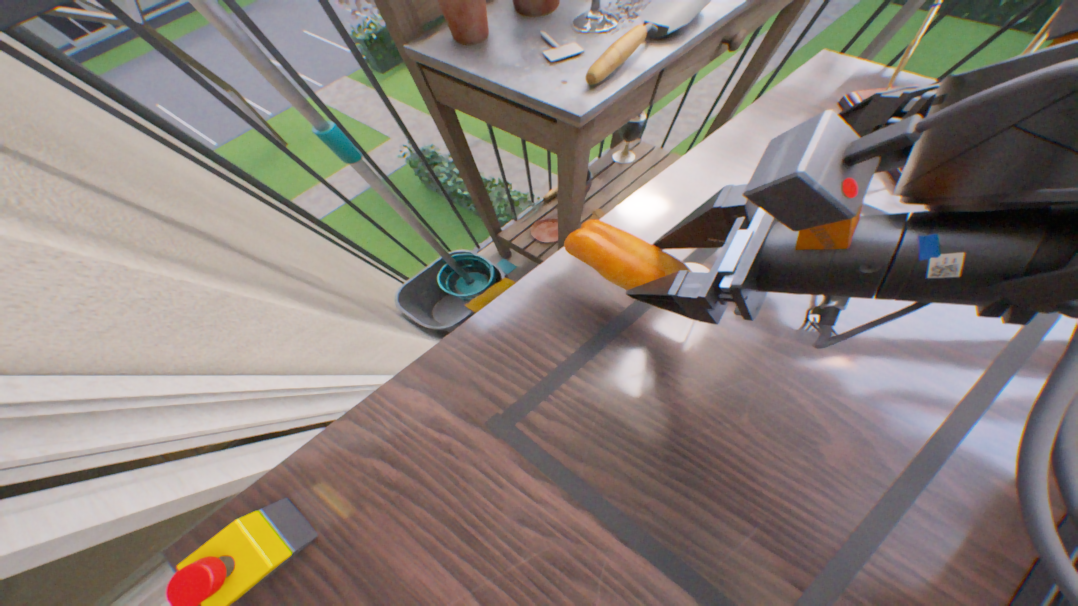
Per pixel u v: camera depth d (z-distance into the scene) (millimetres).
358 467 329
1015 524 272
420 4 425
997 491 282
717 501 294
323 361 550
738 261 175
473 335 374
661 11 400
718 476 302
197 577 237
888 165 259
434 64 430
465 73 408
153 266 276
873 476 293
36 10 270
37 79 819
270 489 327
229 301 336
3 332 229
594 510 299
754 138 456
